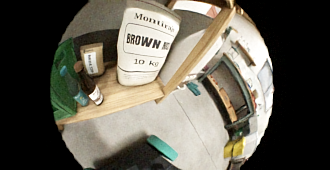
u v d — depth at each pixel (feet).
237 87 2.507
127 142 0.866
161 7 0.393
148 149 0.597
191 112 2.074
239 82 1.703
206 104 2.835
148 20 0.394
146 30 0.465
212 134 1.796
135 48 0.576
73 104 0.278
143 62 0.768
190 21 0.746
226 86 3.304
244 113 1.810
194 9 0.834
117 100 0.857
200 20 0.599
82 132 0.362
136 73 0.862
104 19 0.402
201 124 1.919
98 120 0.802
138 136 1.051
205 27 0.610
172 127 1.488
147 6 0.324
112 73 1.069
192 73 1.587
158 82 1.484
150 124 1.330
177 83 1.079
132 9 0.257
